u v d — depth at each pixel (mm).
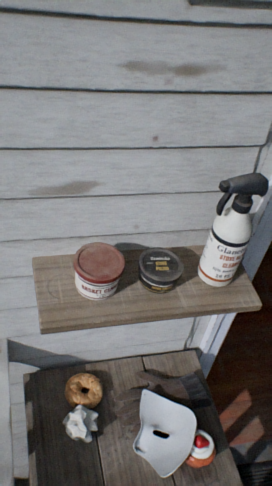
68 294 921
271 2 719
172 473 1132
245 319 2452
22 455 1595
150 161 872
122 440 1154
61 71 713
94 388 1202
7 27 661
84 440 1126
